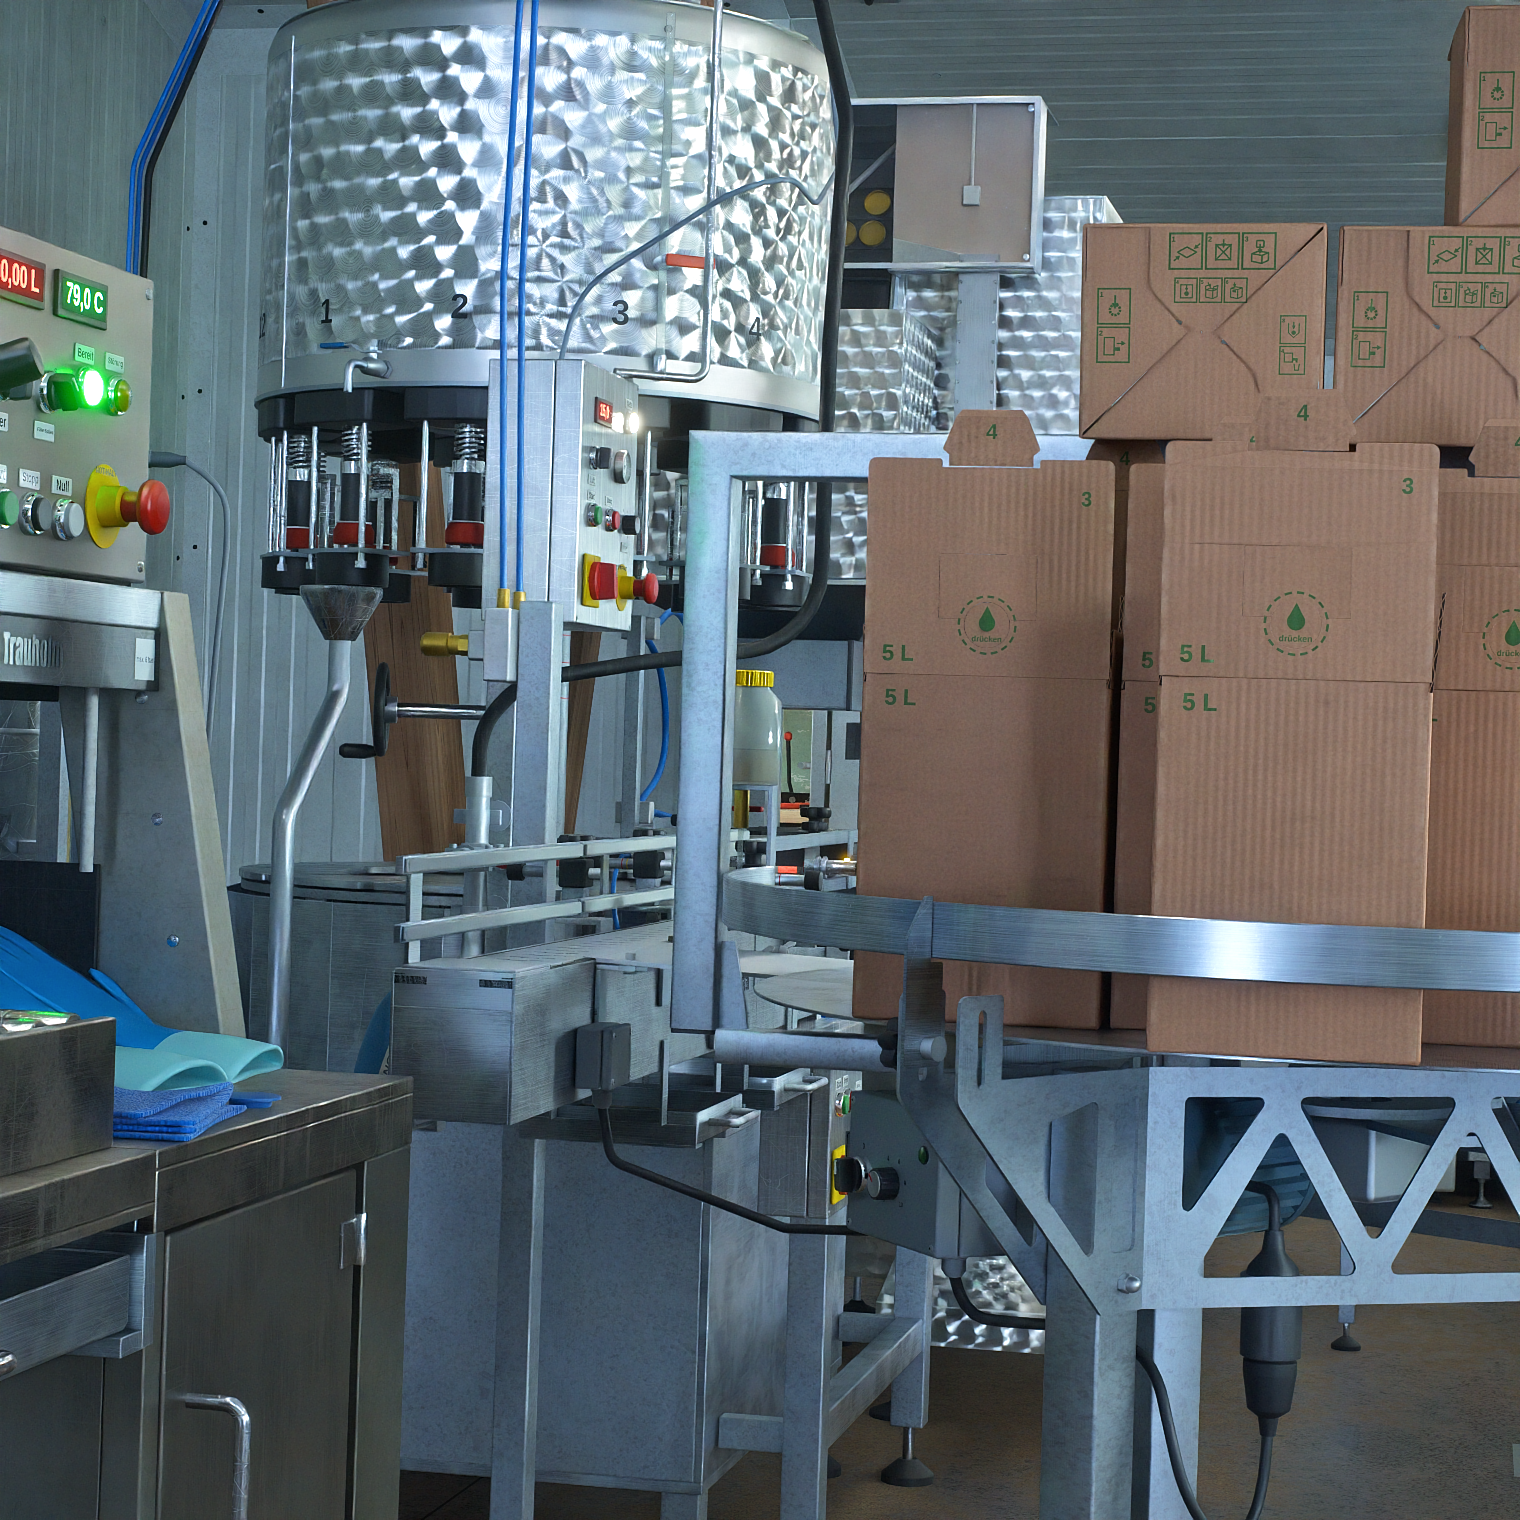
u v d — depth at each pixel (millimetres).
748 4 7184
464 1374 4032
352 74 4313
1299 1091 2394
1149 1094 2357
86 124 6971
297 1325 2106
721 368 4328
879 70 7416
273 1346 2065
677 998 2725
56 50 6814
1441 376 2374
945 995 2263
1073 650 2312
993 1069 2220
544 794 3459
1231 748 2142
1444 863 2285
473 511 4285
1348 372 2386
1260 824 2138
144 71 7259
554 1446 4006
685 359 4293
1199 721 2147
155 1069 2120
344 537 4358
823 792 8497
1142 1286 2358
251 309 7516
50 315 2174
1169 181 7790
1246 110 7428
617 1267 3988
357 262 4303
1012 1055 2326
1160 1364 2929
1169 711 2151
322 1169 2134
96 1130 1847
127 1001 2352
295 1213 2096
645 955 2956
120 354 2286
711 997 2719
